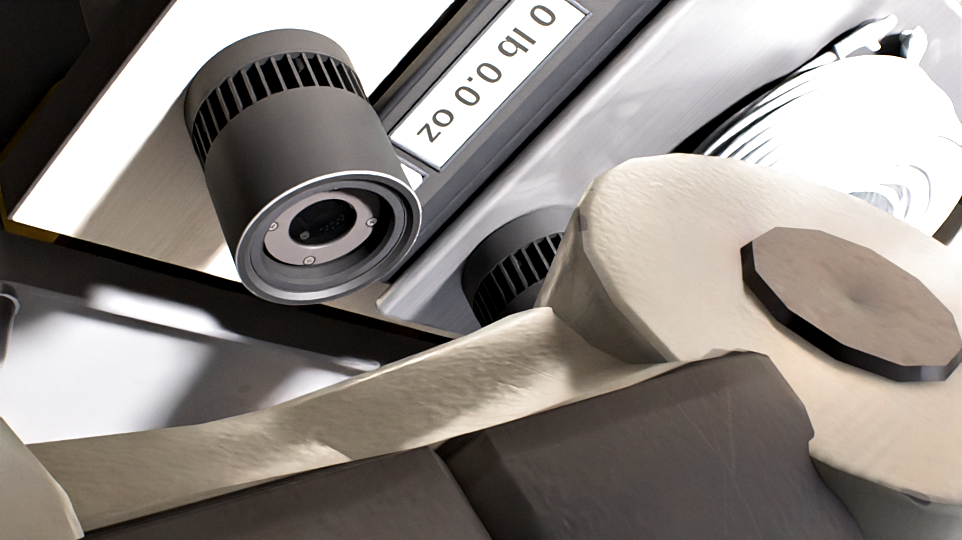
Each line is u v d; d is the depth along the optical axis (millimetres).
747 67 609
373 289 704
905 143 601
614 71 579
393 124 584
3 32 969
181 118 555
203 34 524
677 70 591
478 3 551
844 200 54
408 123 585
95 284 708
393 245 538
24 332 728
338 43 557
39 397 779
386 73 582
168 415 846
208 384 836
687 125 626
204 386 836
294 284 532
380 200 527
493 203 616
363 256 541
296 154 493
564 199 634
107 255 1203
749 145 603
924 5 624
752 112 613
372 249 539
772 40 600
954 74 682
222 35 528
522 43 566
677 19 564
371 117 526
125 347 774
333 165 489
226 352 817
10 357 740
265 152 497
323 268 542
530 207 629
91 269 715
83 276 706
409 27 565
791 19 593
